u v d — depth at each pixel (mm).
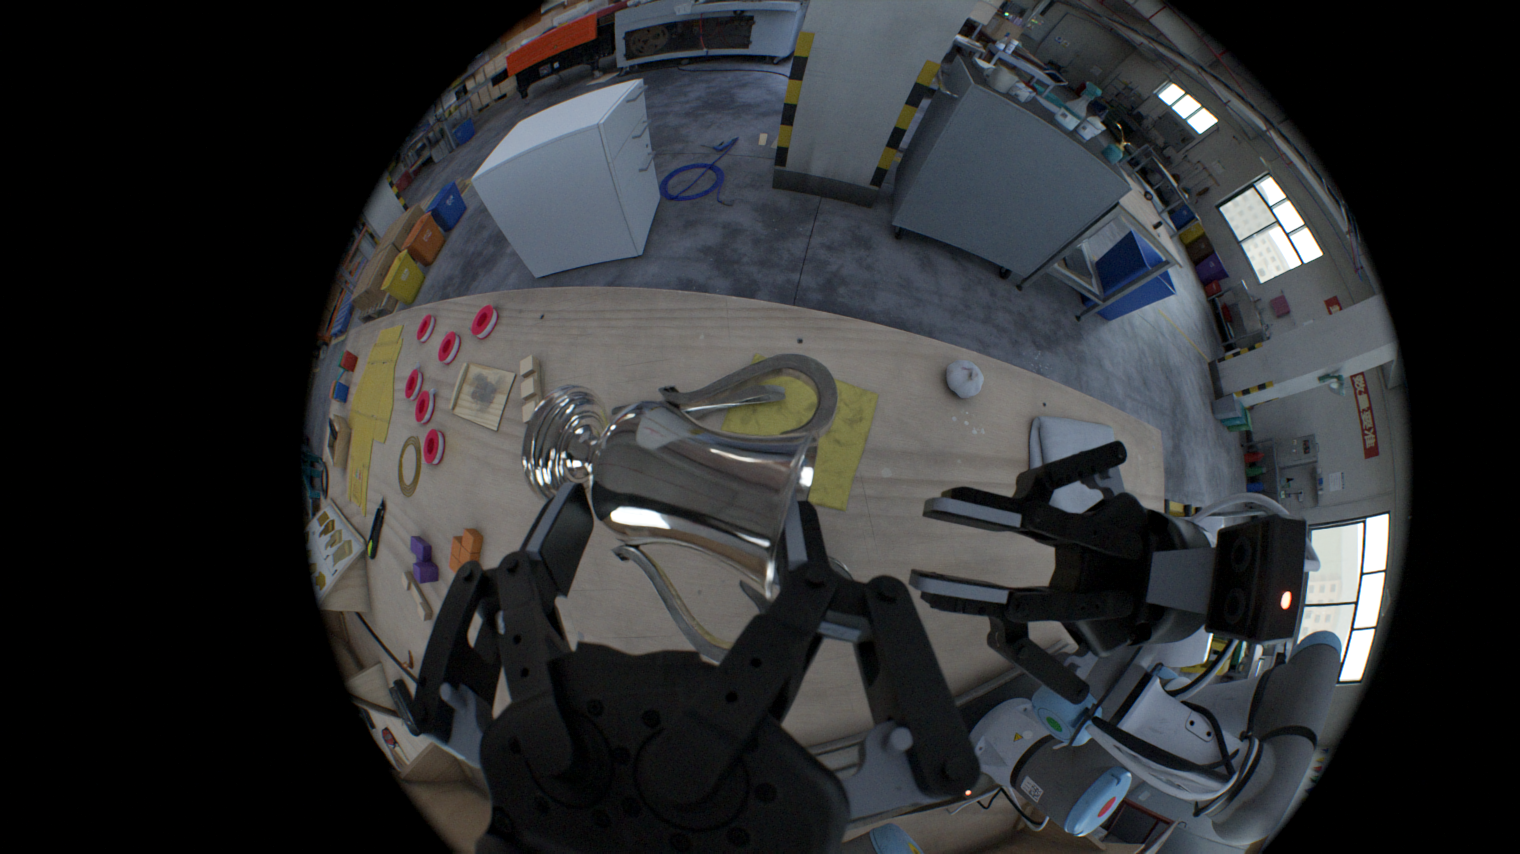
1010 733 314
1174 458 1901
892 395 432
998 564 441
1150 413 1850
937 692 64
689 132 1248
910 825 352
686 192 1203
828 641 371
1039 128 665
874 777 52
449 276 750
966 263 1536
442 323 246
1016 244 1274
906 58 605
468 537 238
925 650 74
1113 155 686
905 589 89
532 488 109
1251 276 2299
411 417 217
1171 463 1876
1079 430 489
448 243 714
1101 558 131
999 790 338
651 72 1232
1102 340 1779
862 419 416
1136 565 132
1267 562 51
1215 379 2440
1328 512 1230
